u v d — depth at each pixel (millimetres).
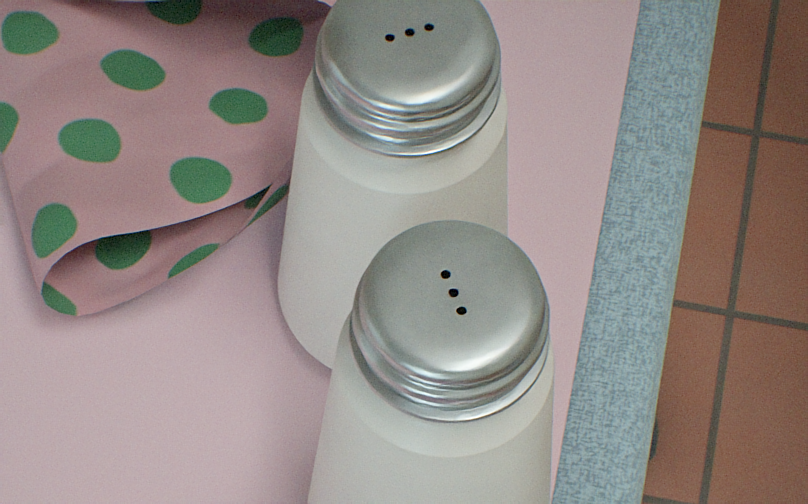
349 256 529
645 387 583
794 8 1722
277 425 571
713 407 1569
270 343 581
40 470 565
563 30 626
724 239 1630
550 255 593
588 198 601
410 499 492
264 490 563
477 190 514
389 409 476
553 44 624
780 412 1567
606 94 616
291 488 563
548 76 619
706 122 1675
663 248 602
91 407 573
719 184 1651
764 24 1715
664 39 630
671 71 625
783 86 1690
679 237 609
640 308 592
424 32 491
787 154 1663
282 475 565
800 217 1638
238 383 576
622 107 619
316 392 575
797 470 1547
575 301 587
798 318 1601
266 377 577
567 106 615
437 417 466
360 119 490
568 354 580
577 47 623
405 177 504
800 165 1658
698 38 632
